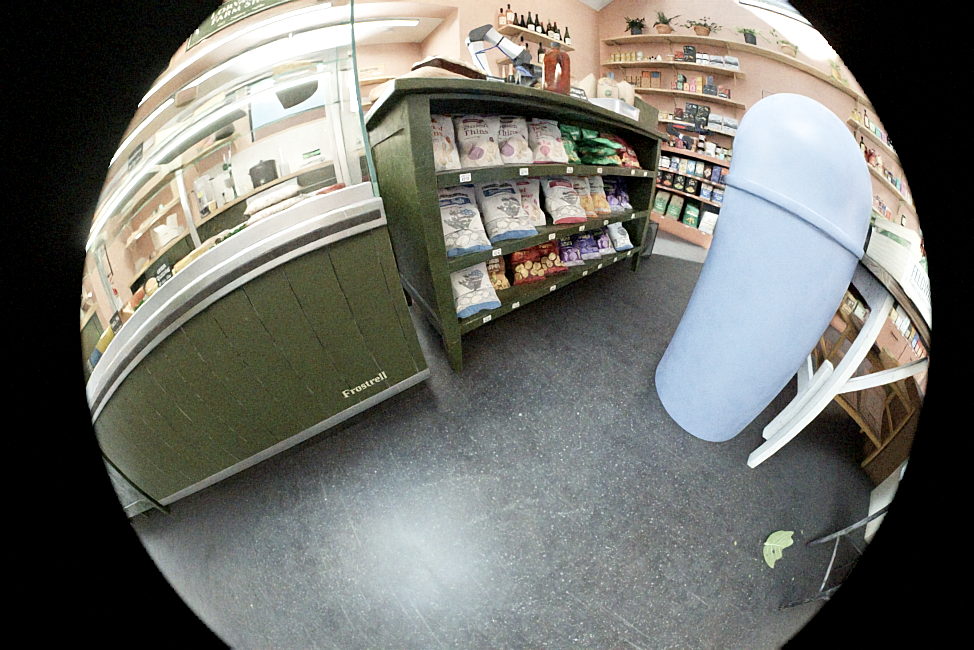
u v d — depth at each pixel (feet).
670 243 6.709
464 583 1.257
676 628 0.628
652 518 1.555
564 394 2.730
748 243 1.235
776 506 1.136
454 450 2.234
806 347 1.034
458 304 2.790
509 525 1.668
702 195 6.077
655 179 3.757
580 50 6.272
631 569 1.230
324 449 2.101
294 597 0.740
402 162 1.820
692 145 5.889
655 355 3.116
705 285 1.838
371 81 5.430
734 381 1.587
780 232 0.941
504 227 2.531
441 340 3.491
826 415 1.608
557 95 1.730
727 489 1.546
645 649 0.554
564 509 1.753
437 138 1.895
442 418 2.520
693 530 1.350
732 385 1.612
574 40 5.839
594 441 2.252
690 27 3.062
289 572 0.938
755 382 1.431
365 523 1.572
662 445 2.110
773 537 0.854
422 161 1.574
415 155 1.517
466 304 2.803
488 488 1.938
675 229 7.365
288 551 1.114
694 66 4.102
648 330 3.531
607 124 2.892
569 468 2.055
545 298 4.260
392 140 1.834
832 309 0.779
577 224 3.073
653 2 3.091
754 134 0.857
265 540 1.091
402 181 1.998
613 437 2.264
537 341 3.431
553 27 4.997
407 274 3.257
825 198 0.527
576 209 3.109
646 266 5.298
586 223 3.142
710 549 1.139
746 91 3.385
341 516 1.575
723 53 2.975
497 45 2.181
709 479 1.696
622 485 1.859
